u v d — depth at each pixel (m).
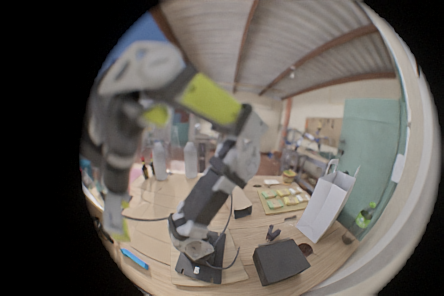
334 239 0.260
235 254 0.205
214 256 0.173
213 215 0.151
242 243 0.259
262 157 4.544
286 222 0.379
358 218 0.217
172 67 0.051
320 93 2.376
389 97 0.619
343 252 0.184
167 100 0.064
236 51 1.341
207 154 1.603
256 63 1.815
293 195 0.575
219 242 0.227
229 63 1.784
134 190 0.244
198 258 0.123
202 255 0.132
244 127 0.147
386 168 0.637
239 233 0.298
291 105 3.854
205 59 1.453
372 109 0.812
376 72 0.659
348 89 1.501
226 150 0.169
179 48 0.755
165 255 0.108
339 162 1.446
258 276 0.148
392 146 0.559
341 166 1.398
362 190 0.957
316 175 2.515
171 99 0.067
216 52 1.263
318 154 2.230
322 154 1.920
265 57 1.542
